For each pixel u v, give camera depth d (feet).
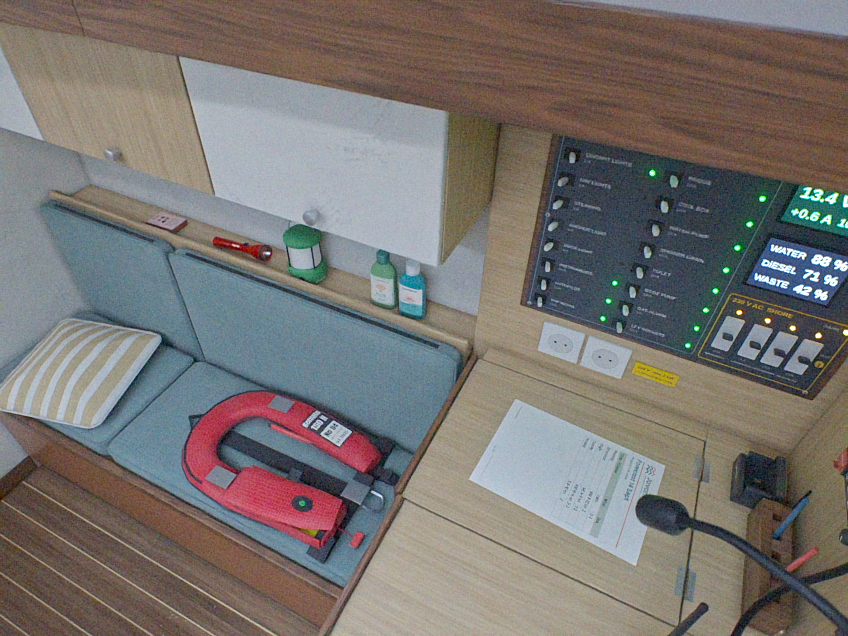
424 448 3.362
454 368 3.943
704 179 2.608
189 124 2.961
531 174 3.030
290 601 4.792
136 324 5.807
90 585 5.273
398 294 4.522
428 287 4.395
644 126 1.502
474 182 2.870
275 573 4.444
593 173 2.833
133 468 4.743
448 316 4.344
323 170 2.734
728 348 3.091
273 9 1.744
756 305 2.877
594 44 1.428
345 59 1.748
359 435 4.670
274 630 5.023
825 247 2.544
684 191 2.684
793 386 3.072
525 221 3.233
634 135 1.528
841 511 2.568
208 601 5.190
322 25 1.709
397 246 2.826
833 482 2.736
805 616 2.557
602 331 3.451
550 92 1.549
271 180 2.943
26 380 4.927
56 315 5.785
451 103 1.693
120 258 5.080
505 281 3.580
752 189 2.541
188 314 5.253
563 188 2.959
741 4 1.392
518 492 3.188
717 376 3.298
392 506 3.066
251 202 3.126
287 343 4.688
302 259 4.396
